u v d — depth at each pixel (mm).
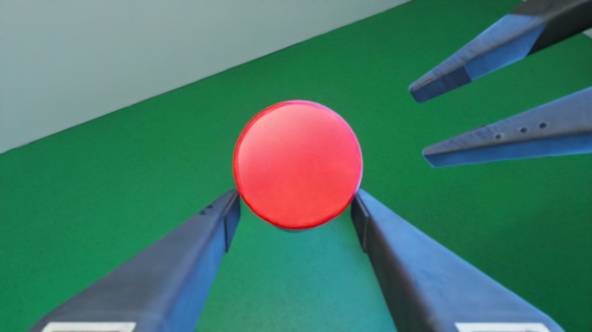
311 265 538
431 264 84
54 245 575
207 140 694
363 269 531
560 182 606
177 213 600
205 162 662
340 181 118
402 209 588
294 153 118
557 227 558
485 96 735
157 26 661
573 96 127
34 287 535
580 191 594
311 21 839
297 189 118
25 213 613
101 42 632
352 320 490
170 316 69
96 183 644
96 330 61
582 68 773
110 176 652
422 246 93
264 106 743
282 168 118
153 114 743
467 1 946
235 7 712
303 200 117
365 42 859
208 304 510
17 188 645
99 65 662
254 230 576
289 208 117
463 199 594
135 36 654
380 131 690
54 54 608
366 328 483
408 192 606
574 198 587
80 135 716
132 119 737
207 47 749
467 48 172
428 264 84
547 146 132
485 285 75
